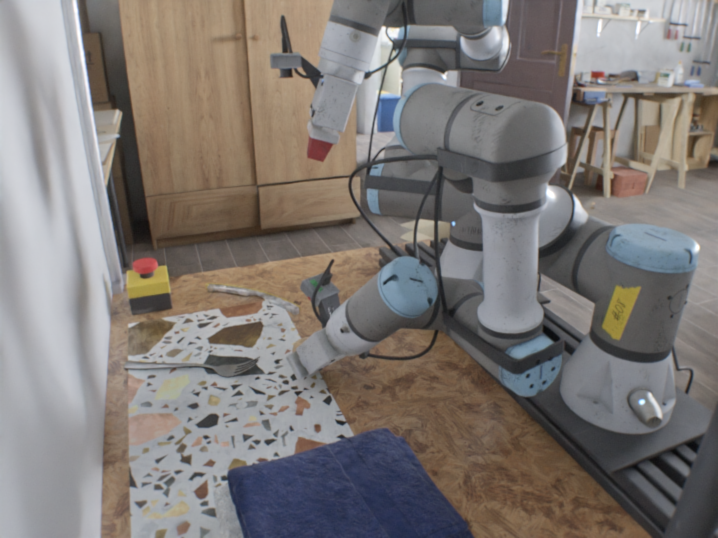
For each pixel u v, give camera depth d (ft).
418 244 3.541
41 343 1.383
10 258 1.218
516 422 2.161
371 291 1.870
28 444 1.120
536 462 1.958
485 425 2.148
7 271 1.180
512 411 2.224
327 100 2.016
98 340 2.369
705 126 15.537
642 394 1.794
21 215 1.371
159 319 2.903
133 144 10.574
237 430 2.116
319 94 2.055
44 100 1.875
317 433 2.105
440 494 1.647
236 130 9.339
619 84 11.794
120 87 10.063
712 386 6.052
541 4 10.041
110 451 1.997
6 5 1.432
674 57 14.530
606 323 1.847
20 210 1.367
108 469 1.913
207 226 9.847
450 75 13.357
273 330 2.806
